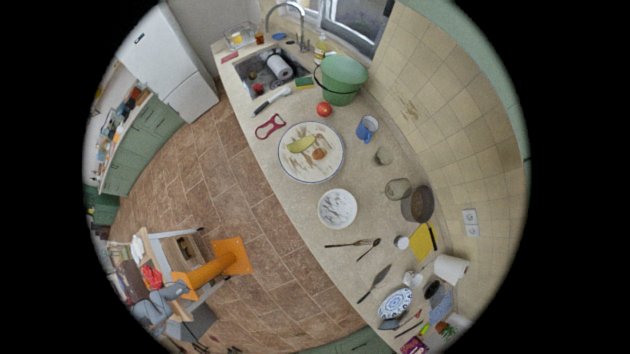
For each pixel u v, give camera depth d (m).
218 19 0.886
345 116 0.654
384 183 0.589
